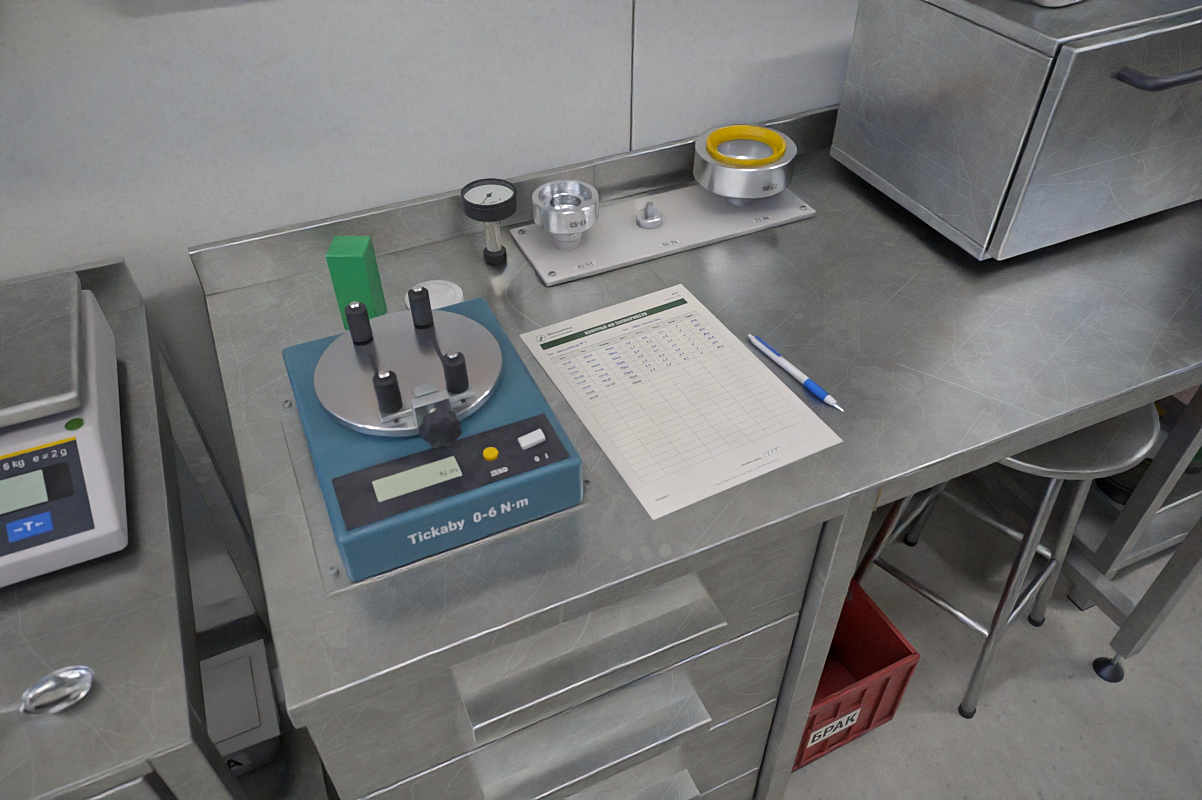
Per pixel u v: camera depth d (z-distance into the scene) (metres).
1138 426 1.238
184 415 1.055
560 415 0.860
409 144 1.038
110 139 0.903
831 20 1.179
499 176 1.115
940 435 0.834
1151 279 1.019
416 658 0.663
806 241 1.090
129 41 0.857
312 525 0.755
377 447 0.743
